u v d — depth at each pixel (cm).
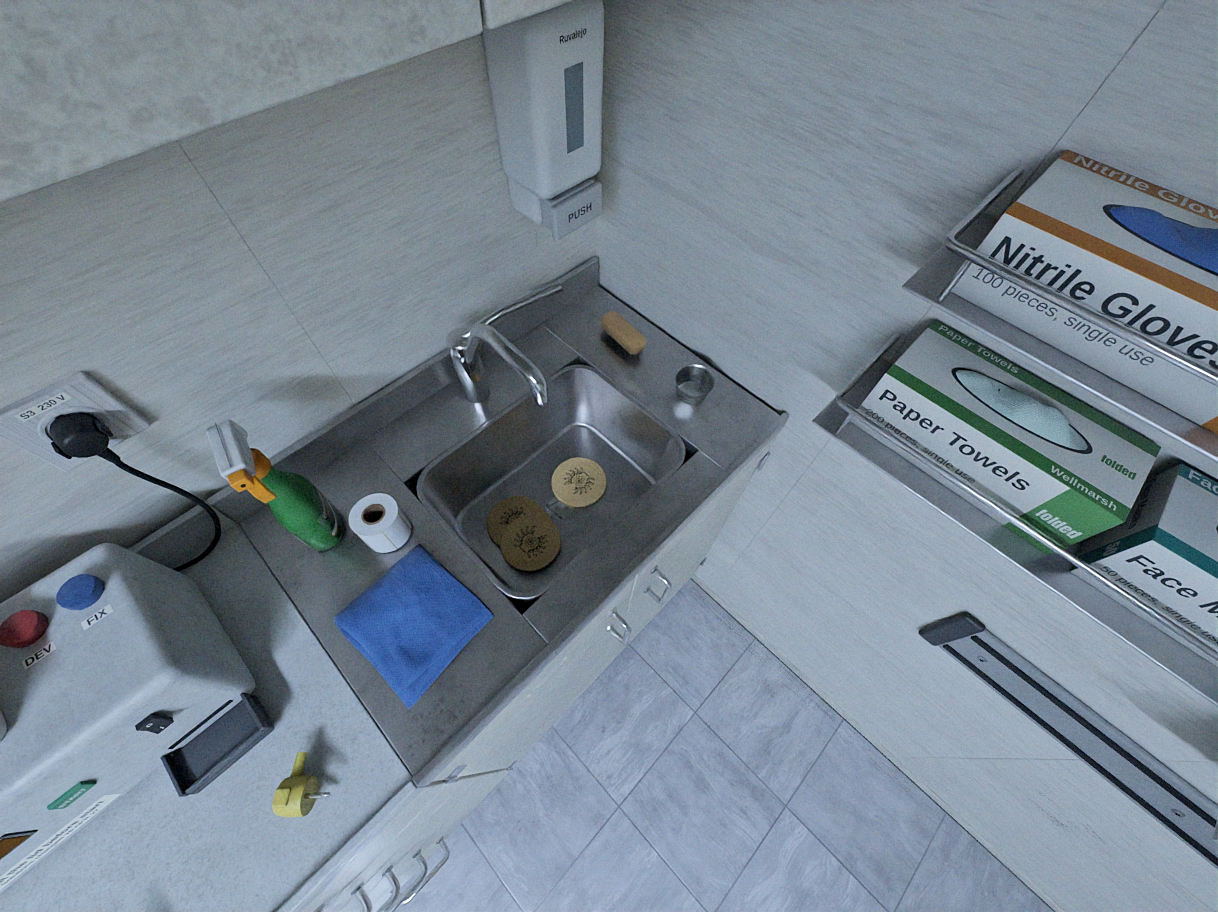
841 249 58.8
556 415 91.9
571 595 66.0
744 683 142.6
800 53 49.6
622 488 90.7
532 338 88.9
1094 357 36.6
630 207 79.2
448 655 61.3
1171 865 82.1
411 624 62.4
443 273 70.7
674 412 81.5
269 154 47.4
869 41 45.2
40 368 45.2
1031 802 99.9
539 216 68.2
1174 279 32.0
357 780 55.1
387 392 74.6
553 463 92.9
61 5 15.4
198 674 49.7
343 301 62.4
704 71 57.6
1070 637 69.0
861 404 55.4
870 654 109.5
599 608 65.5
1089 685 71.7
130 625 48.4
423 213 62.7
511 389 83.0
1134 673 65.2
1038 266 35.7
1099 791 83.7
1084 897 107.3
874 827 126.4
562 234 68.3
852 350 66.0
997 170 44.2
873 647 106.9
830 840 124.9
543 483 90.8
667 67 60.5
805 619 121.3
